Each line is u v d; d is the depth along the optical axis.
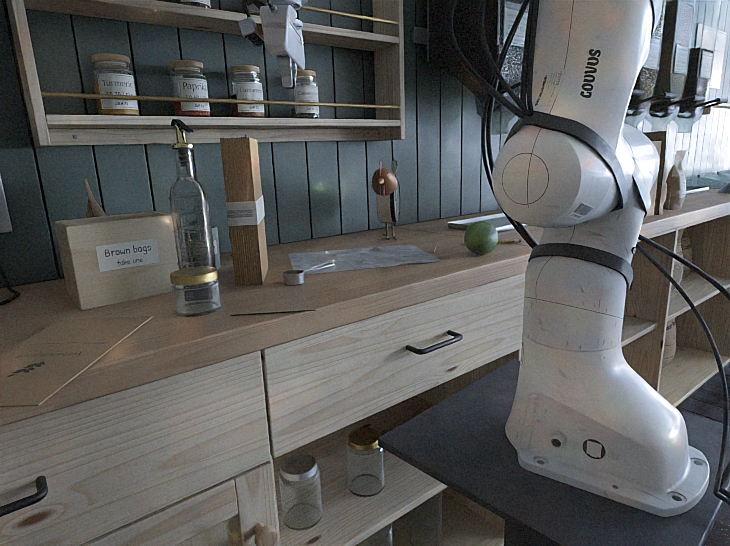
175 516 0.652
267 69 1.123
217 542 0.709
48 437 0.542
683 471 0.517
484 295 0.989
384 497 1.044
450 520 1.335
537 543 0.619
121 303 0.764
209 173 1.082
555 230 0.582
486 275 0.933
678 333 2.428
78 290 0.726
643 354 1.757
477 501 0.519
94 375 0.532
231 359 0.664
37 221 0.901
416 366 0.898
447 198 1.569
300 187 1.230
